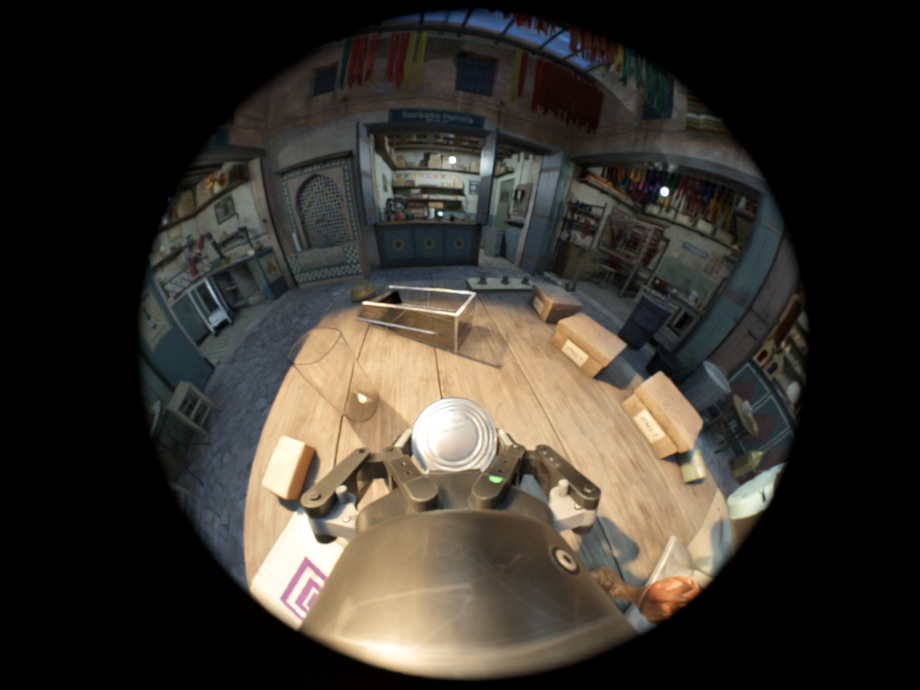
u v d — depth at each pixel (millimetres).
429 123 1439
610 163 1522
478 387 287
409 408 245
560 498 61
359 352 322
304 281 2144
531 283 662
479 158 3237
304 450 151
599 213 2794
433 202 3707
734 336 658
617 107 799
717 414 862
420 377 291
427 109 1268
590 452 208
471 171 3275
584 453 207
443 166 3069
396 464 75
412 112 1255
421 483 59
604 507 147
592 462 196
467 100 1254
